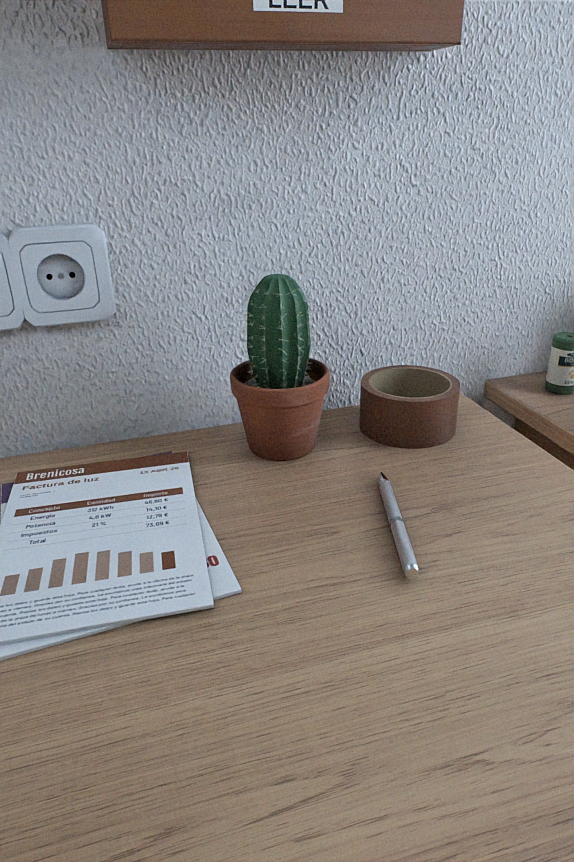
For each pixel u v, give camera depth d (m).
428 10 0.494
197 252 0.574
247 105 0.535
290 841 0.267
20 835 0.272
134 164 0.528
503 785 0.287
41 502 0.501
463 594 0.402
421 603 0.396
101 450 0.592
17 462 0.574
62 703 0.333
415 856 0.260
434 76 0.570
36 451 0.608
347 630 0.376
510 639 0.367
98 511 0.487
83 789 0.290
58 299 0.546
